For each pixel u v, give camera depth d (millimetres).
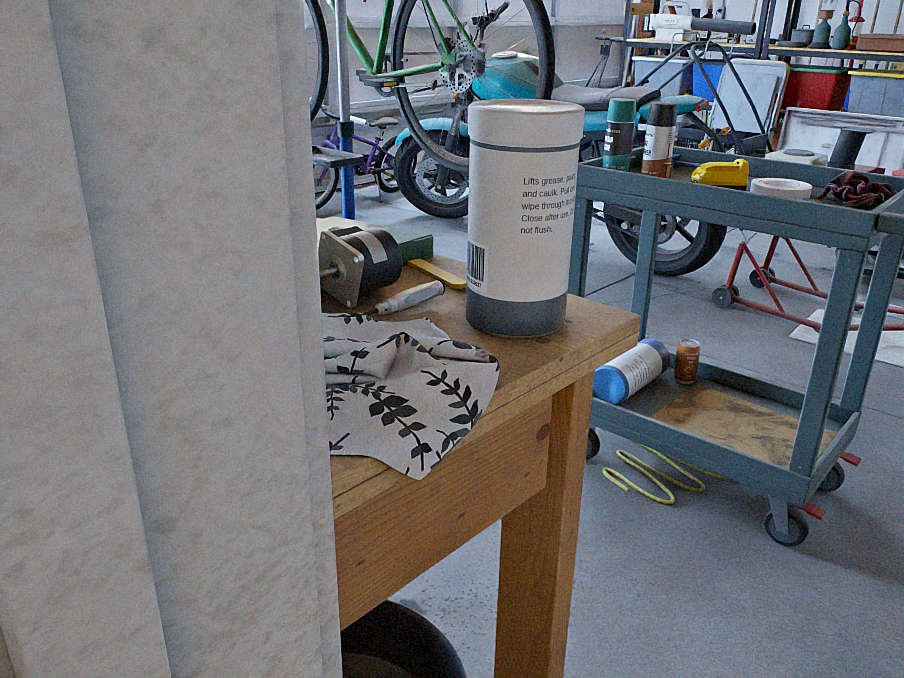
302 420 240
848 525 1921
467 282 744
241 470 227
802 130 5064
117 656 198
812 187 1882
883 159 4772
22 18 141
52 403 166
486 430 634
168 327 195
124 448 182
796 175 1913
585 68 6986
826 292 3503
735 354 2857
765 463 1751
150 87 174
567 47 6696
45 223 155
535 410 744
